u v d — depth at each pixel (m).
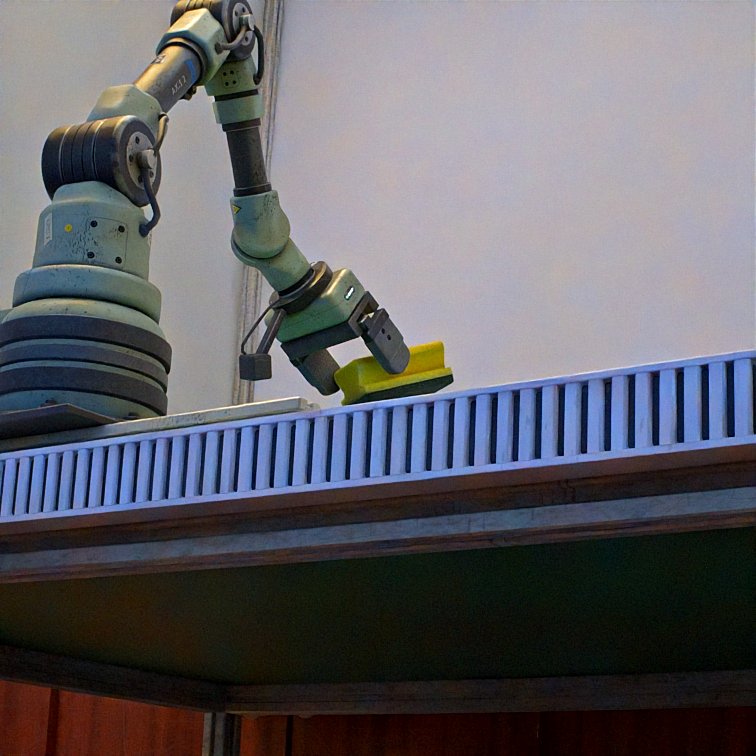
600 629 1.413
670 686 1.705
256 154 1.577
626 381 0.778
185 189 2.137
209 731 2.019
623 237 1.920
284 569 1.182
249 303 2.194
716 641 1.463
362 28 2.236
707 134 1.891
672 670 1.687
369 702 1.899
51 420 1.020
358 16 2.246
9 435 1.063
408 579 1.200
